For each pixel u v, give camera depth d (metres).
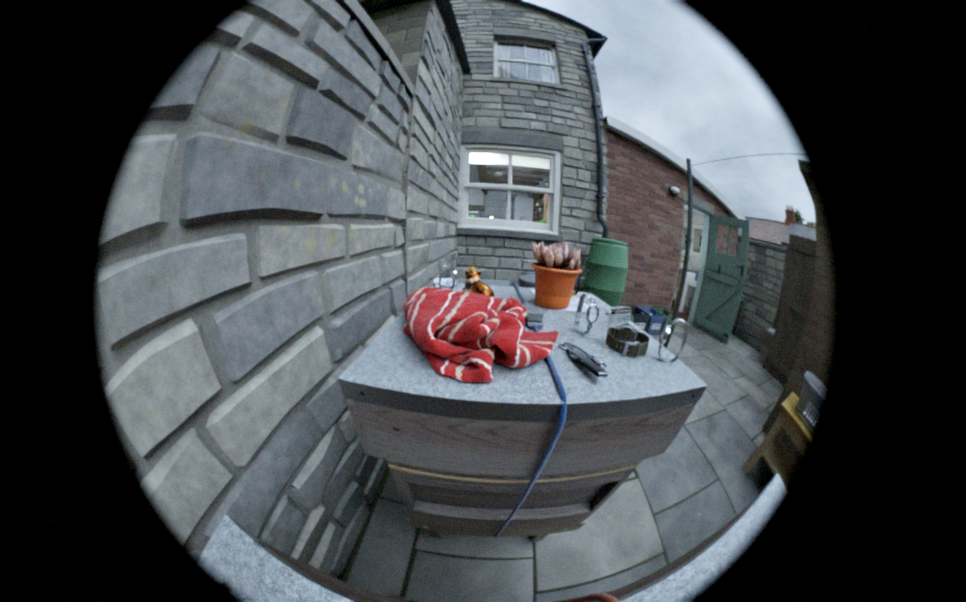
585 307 0.510
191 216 0.127
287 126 0.266
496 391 0.228
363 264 0.666
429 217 1.381
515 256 2.620
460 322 0.260
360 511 0.550
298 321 0.399
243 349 0.255
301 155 0.338
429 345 0.246
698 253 3.132
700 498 0.384
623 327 0.315
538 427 0.221
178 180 0.088
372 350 0.294
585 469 0.245
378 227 0.751
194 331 0.153
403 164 0.904
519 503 0.280
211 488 0.101
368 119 0.539
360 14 0.210
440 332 0.277
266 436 0.272
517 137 2.158
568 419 0.213
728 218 1.622
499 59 1.845
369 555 0.424
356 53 0.324
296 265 0.391
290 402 0.359
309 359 0.435
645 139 1.809
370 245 0.716
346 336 0.598
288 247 0.358
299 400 0.408
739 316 1.957
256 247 0.285
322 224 0.471
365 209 0.648
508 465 0.248
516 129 2.141
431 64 0.844
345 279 0.580
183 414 0.105
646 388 0.210
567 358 0.290
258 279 0.300
